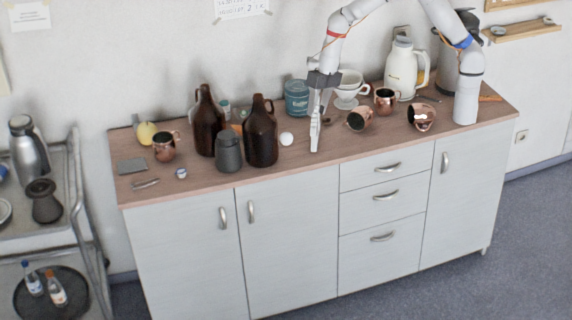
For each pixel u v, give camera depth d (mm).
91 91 2217
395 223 2511
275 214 2220
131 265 2620
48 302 2128
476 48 2331
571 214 3182
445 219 2638
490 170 2622
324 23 2525
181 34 2284
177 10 2239
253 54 2447
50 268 2282
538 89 3242
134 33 2202
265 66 2492
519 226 3104
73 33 2101
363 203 2382
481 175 2611
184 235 2089
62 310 2104
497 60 3020
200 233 2115
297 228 2295
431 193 2523
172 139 2120
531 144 3414
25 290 2162
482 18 2867
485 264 2860
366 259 2537
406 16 2680
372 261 2558
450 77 2596
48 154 2025
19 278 2218
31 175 1959
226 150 2072
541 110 3326
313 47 2550
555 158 3554
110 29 2157
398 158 2356
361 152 2262
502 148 2594
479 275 2794
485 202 2706
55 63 2114
